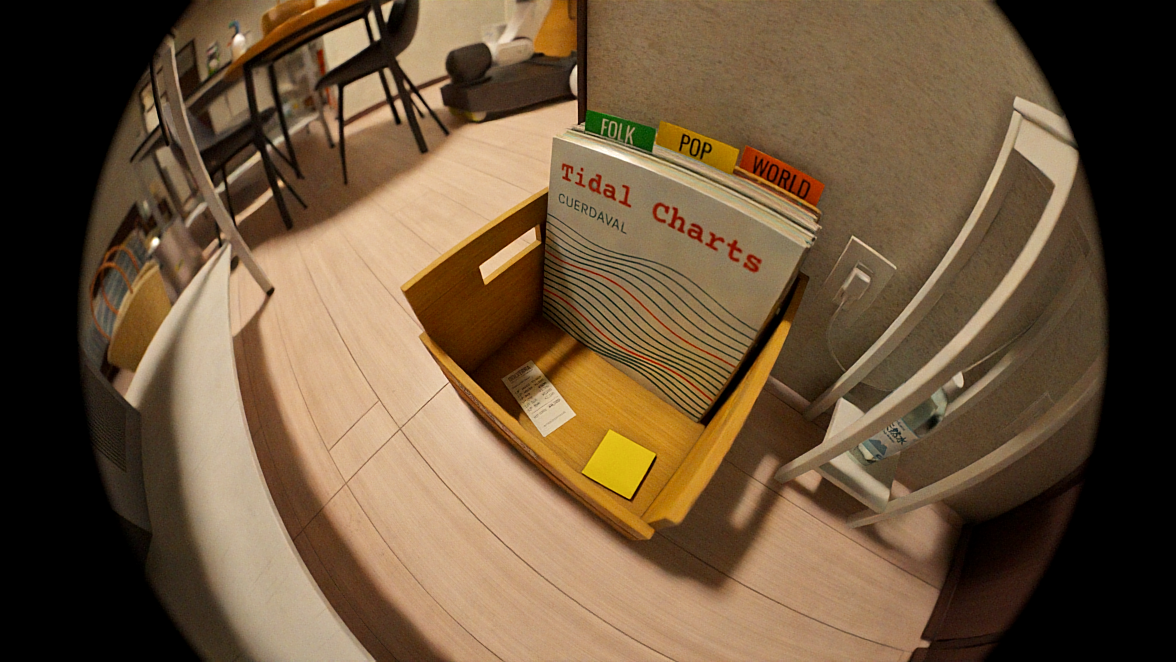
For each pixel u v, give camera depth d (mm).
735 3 210
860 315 351
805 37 194
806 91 239
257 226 912
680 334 424
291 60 1675
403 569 350
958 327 238
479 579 358
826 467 353
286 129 893
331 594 292
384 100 1635
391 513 401
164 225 510
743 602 331
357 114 1539
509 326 558
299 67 1831
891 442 280
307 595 147
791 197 313
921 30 91
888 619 238
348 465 436
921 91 141
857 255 311
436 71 1797
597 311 503
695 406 473
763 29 217
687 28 266
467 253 398
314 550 333
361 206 878
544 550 391
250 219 968
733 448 476
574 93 1324
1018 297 82
